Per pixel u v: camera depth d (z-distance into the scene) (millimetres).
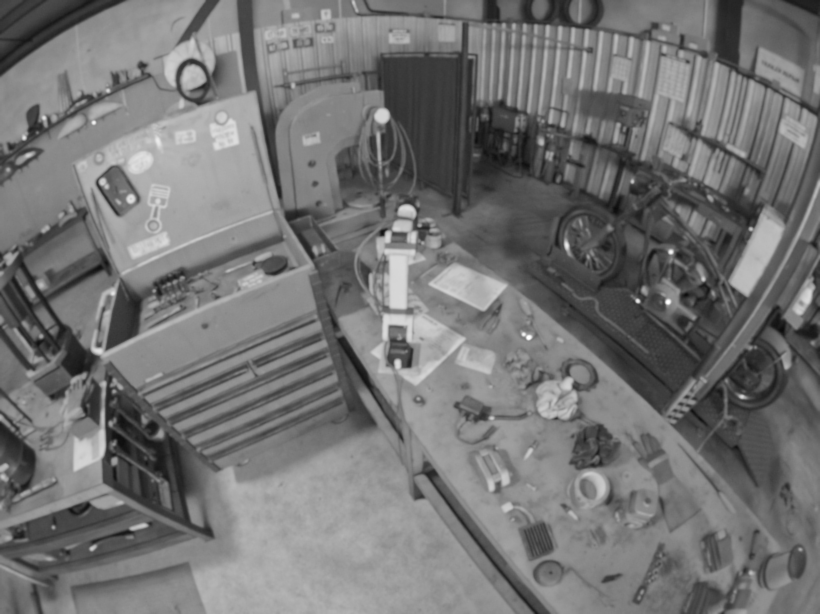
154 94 2696
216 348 1090
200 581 1140
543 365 1139
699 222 3036
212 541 1328
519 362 1122
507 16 3992
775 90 1405
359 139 1582
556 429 954
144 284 1249
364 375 1746
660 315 2007
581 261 2650
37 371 794
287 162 1456
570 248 2663
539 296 2754
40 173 2133
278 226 1415
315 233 1471
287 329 1193
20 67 1100
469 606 1166
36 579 575
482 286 1457
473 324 1292
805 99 1174
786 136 1567
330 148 1493
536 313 1331
